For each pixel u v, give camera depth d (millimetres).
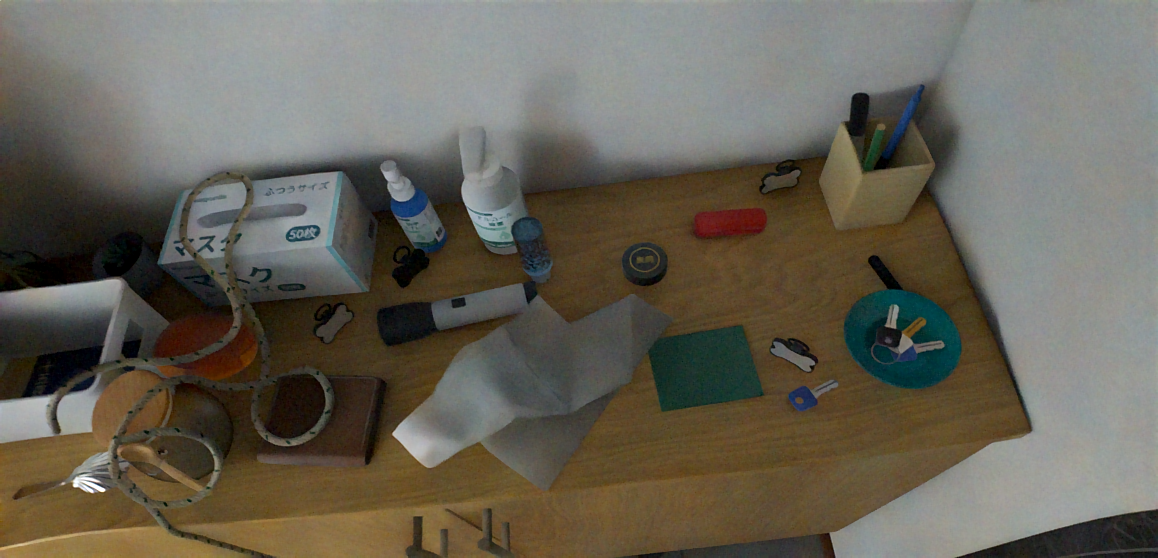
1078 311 507
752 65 636
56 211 713
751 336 652
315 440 613
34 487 624
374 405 628
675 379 630
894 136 661
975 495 708
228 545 685
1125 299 453
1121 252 451
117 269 695
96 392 550
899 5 583
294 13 530
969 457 715
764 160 770
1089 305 492
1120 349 464
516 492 592
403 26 557
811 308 662
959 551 755
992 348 625
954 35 619
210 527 607
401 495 599
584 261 712
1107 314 473
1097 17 445
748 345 647
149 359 575
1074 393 522
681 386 626
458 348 670
